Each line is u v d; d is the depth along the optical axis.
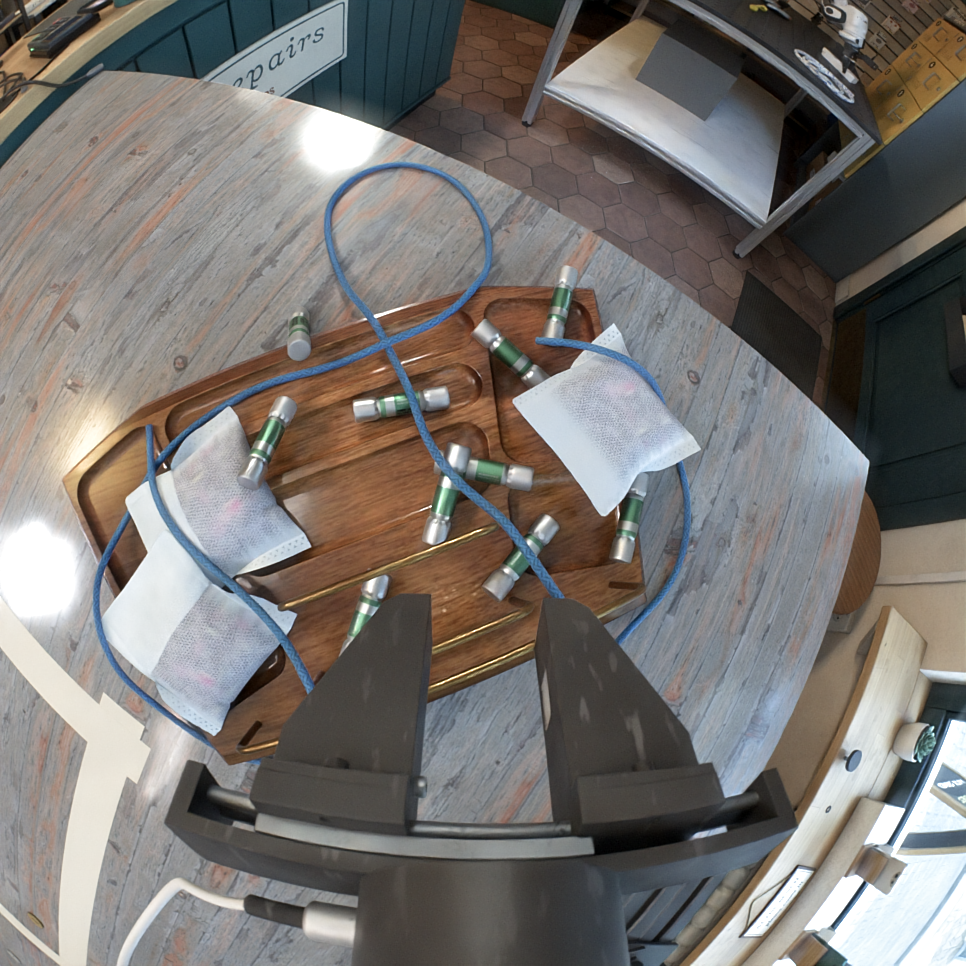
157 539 0.220
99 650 0.232
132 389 0.262
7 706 0.202
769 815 0.084
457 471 0.253
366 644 0.137
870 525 0.893
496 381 0.291
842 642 0.926
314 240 0.299
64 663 0.224
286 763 0.091
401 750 0.105
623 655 0.136
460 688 0.260
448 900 0.060
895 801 0.558
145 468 0.247
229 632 0.219
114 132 0.283
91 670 0.228
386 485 0.272
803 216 1.456
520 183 1.386
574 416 0.263
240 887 0.219
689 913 0.228
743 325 1.448
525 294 0.298
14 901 0.132
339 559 0.254
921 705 0.637
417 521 0.265
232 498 0.230
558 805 0.106
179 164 0.290
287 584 0.247
